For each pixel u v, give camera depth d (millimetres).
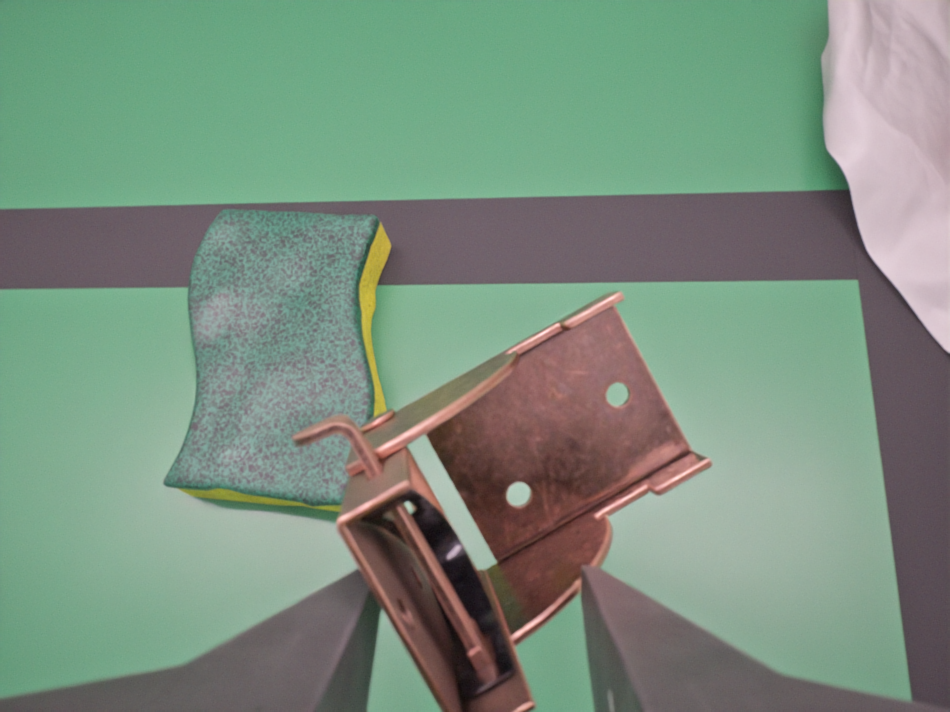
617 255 316
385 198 336
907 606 263
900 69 308
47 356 327
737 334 300
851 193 315
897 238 302
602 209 324
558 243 320
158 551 295
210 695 82
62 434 315
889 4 324
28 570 297
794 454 283
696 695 83
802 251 309
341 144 347
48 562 298
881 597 265
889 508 274
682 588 272
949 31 322
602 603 112
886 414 285
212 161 351
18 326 333
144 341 325
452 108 348
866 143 294
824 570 270
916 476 276
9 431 317
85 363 324
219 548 293
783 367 294
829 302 301
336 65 362
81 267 339
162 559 294
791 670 260
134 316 329
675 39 348
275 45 369
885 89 303
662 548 277
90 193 352
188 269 334
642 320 306
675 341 302
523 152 337
